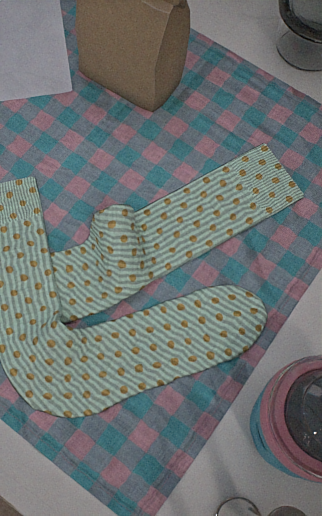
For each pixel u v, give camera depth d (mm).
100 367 485
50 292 502
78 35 528
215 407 478
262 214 525
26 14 608
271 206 528
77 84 580
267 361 490
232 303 499
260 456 466
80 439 472
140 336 492
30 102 574
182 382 485
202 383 484
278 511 323
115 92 568
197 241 518
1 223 529
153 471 463
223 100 570
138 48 496
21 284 505
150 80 520
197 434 471
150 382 481
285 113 563
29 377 479
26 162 554
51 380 476
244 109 566
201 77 578
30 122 567
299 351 491
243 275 513
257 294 507
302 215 529
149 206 530
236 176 537
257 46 590
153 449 469
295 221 528
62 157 554
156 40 483
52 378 476
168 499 458
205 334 492
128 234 483
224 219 524
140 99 550
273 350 492
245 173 538
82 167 550
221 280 512
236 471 463
